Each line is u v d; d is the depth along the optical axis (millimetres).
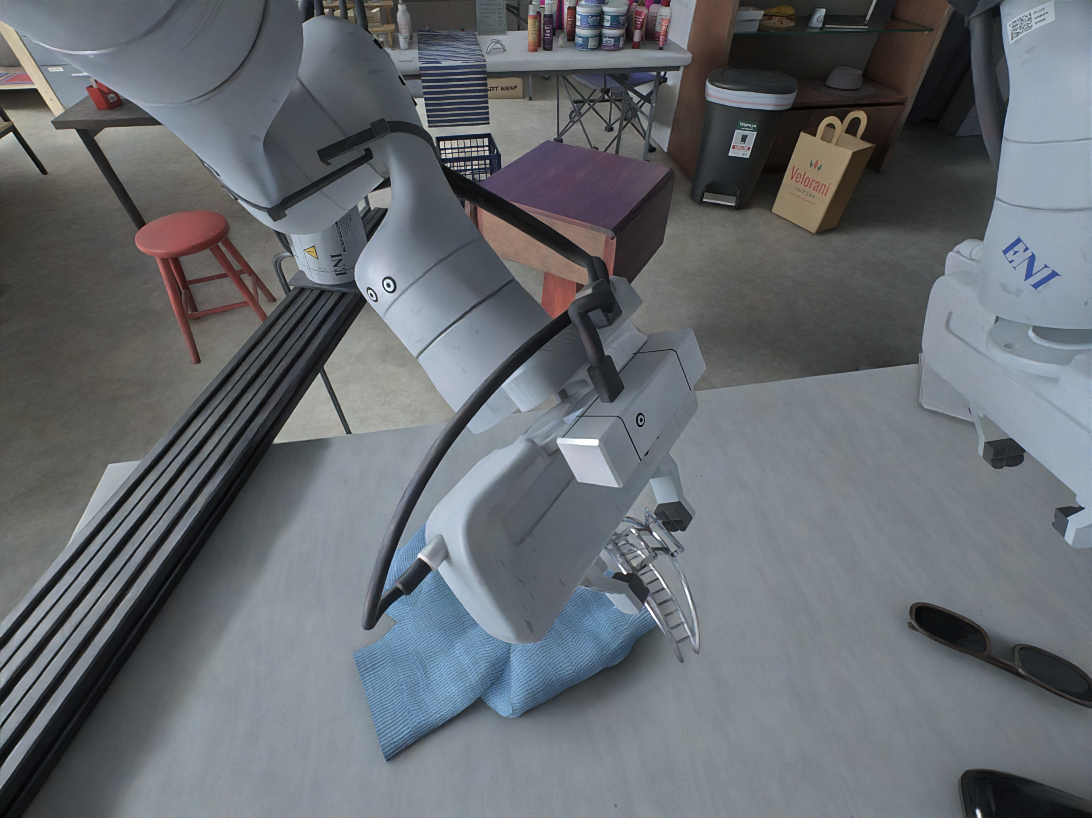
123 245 2494
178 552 415
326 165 230
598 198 1323
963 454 528
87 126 1644
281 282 731
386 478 496
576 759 341
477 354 237
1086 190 191
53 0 117
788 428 549
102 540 414
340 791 327
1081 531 259
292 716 356
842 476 506
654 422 215
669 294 2271
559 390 307
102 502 473
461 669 363
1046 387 248
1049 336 244
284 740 346
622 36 2349
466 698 353
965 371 308
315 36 215
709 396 581
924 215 2846
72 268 2346
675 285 2322
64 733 337
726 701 366
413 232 229
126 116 1656
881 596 422
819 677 378
